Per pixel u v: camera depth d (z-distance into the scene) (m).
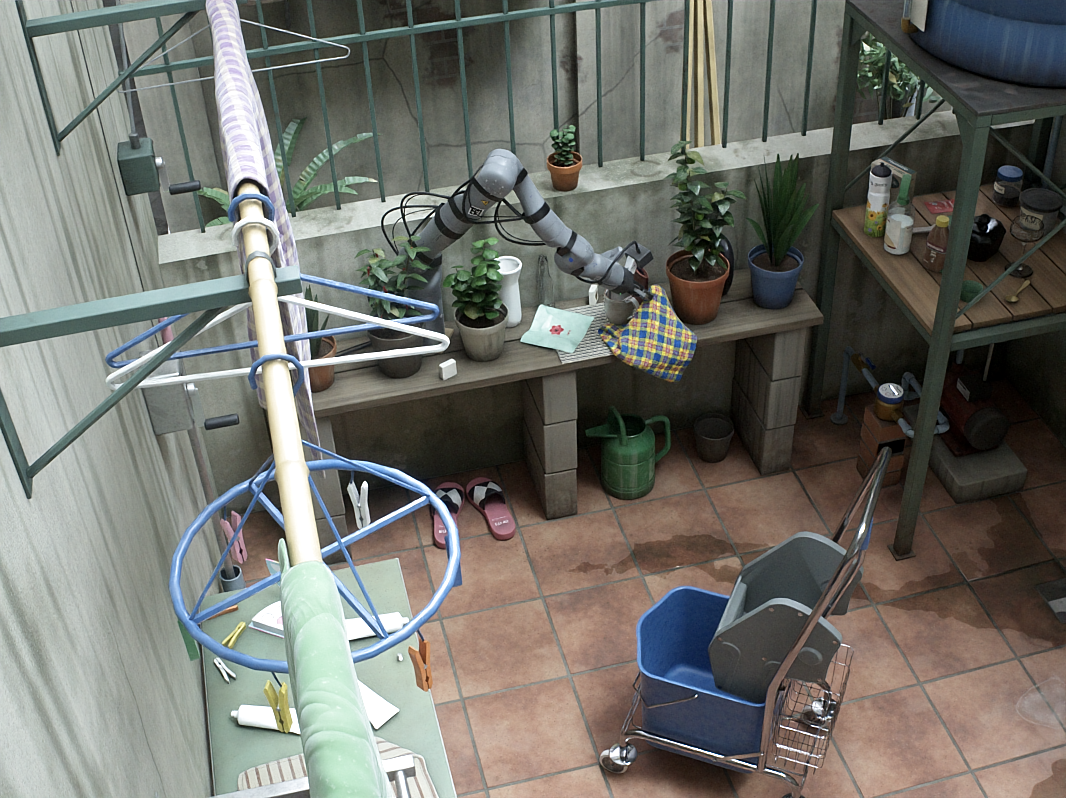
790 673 2.926
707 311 3.781
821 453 4.257
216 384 3.830
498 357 3.733
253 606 2.871
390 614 2.789
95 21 2.010
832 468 4.200
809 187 3.918
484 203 3.333
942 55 3.167
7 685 1.233
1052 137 3.876
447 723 3.488
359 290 1.567
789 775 3.090
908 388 4.115
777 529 3.999
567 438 3.886
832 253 4.001
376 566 2.952
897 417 3.903
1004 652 3.582
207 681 2.711
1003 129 3.959
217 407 3.880
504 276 3.714
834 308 4.231
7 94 1.777
